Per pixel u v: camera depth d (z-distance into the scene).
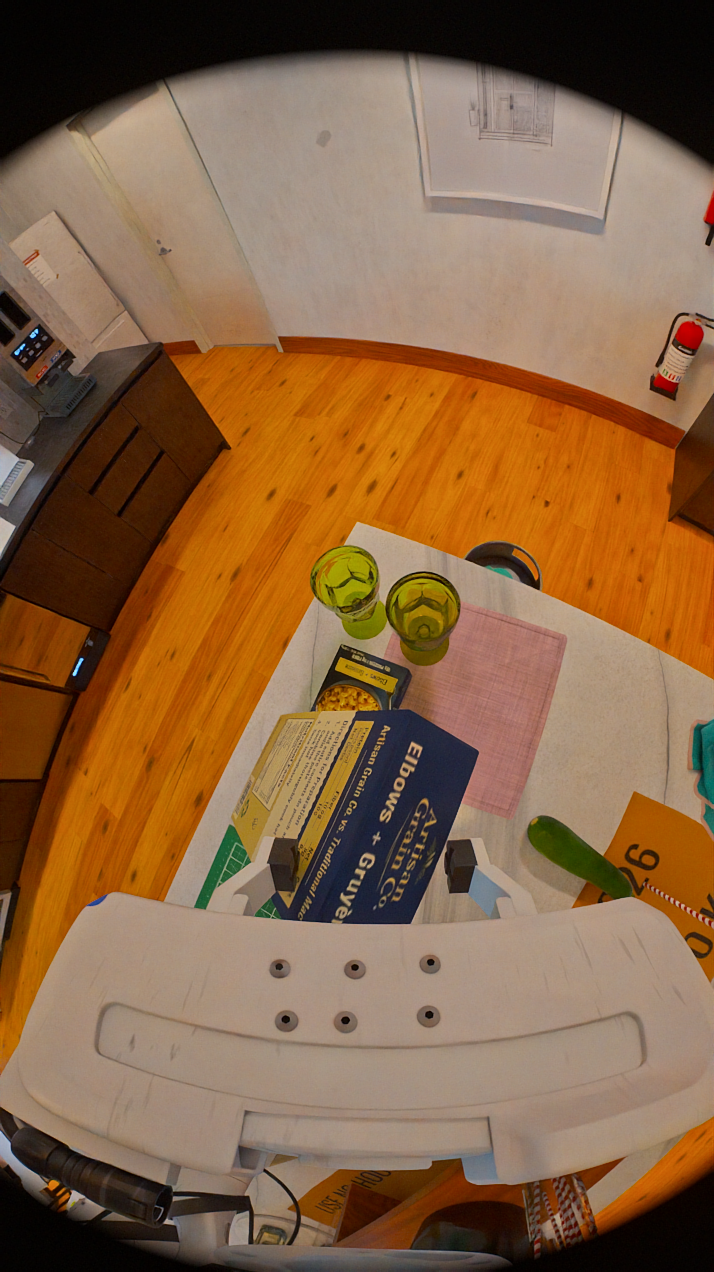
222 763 1.706
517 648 0.508
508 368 1.734
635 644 0.473
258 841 0.204
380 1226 0.198
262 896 0.131
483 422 1.834
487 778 0.479
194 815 1.679
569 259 0.971
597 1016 0.061
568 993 0.069
